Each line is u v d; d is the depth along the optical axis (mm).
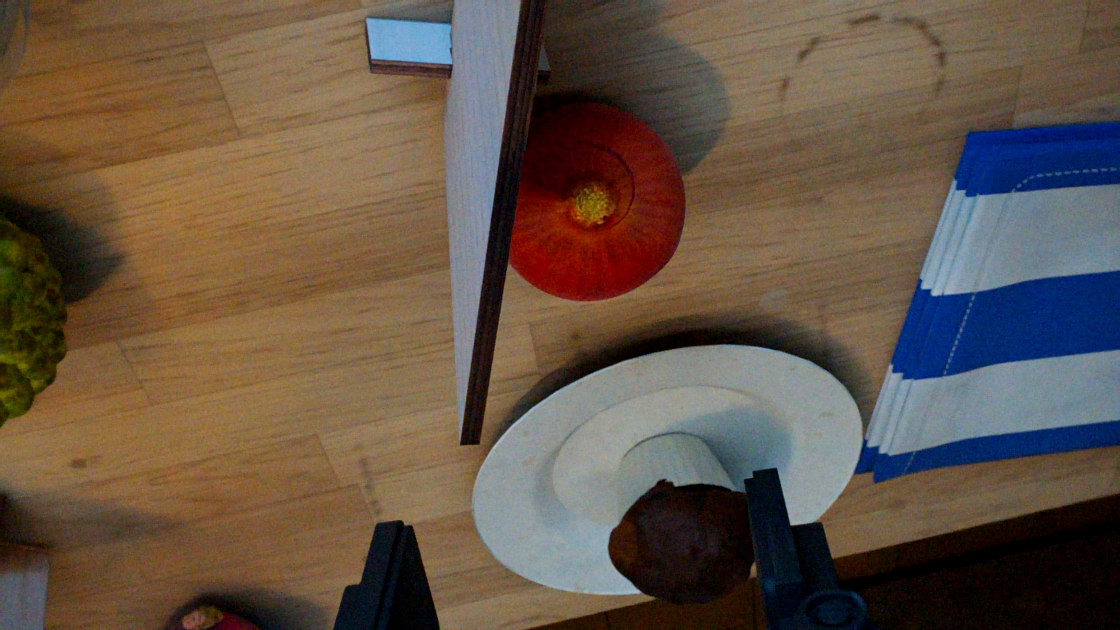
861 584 2637
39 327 428
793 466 643
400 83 451
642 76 468
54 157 446
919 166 528
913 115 507
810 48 474
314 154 466
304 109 451
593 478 632
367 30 423
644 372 563
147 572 628
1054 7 481
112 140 445
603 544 665
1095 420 672
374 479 609
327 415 570
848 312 586
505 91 276
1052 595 2498
